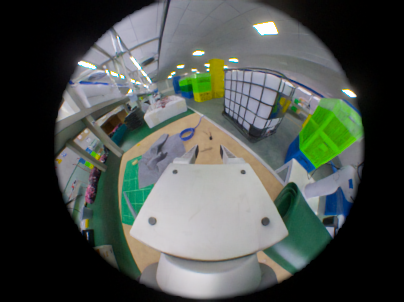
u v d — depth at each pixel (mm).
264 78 438
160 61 1909
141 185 160
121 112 526
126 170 191
